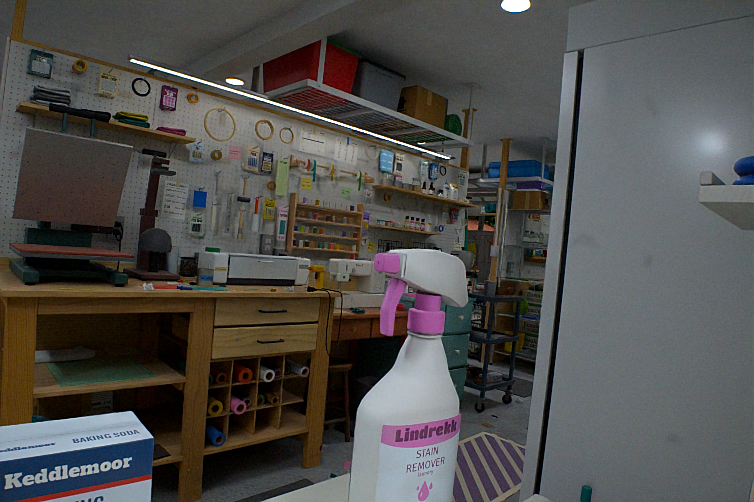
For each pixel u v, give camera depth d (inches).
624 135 53.58
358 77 120.08
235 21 95.41
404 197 144.50
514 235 208.85
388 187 131.29
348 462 97.97
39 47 78.45
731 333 45.03
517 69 126.20
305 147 118.47
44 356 75.09
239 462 93.02
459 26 105.28
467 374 146.43
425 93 130.61
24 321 59.24
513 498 88.76
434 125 134.34
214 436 80.44
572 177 58.31
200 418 77.18
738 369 44.38
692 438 46.78
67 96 78.12
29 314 59.59
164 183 95.52
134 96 90.09
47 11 88.69
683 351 48.01
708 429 45.82
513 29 103.90
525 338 211.89
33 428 10.91
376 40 117.01
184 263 95.72
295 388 121.95
